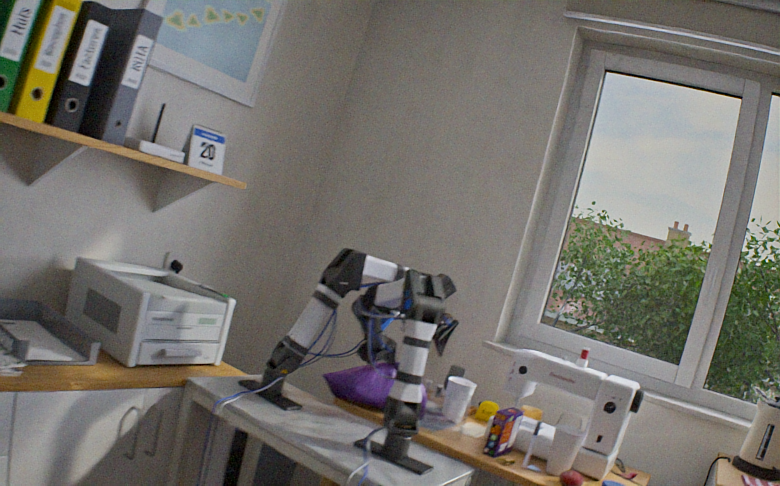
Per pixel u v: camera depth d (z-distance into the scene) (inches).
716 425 76.85
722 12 80.44
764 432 66.35
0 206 61.69
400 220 102.89
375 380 75.20
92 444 57.21
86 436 56.39
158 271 79.15
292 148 102.84
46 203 67.04
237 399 65.13
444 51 103.03
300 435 60.35
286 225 106.30
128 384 60.09
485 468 66.37
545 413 88.23
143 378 62.41
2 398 47.30
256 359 107.55
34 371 52.56
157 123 76.19
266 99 94.86
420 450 66.11
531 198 93.31
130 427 61.38
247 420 61.94
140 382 61.46
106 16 56.10
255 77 90.58
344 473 55.84
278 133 99.11
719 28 80.51
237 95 88.32
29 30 49.32
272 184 100.90
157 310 65.59
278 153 100.29
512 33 97.80
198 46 79.98
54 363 55.93
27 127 51.61
